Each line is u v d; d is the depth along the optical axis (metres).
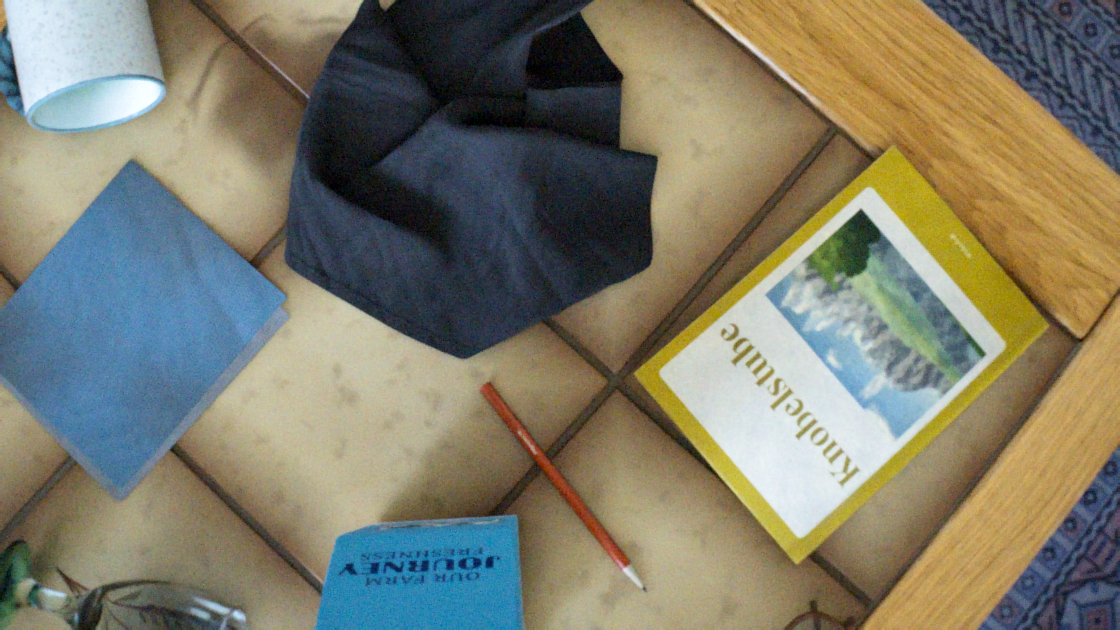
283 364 0.787
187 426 0.778
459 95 0.821
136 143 0.820
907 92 0.817
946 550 0.752
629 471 0.768
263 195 0.811
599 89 0.798
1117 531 1.279
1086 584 1.267
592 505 0.764
